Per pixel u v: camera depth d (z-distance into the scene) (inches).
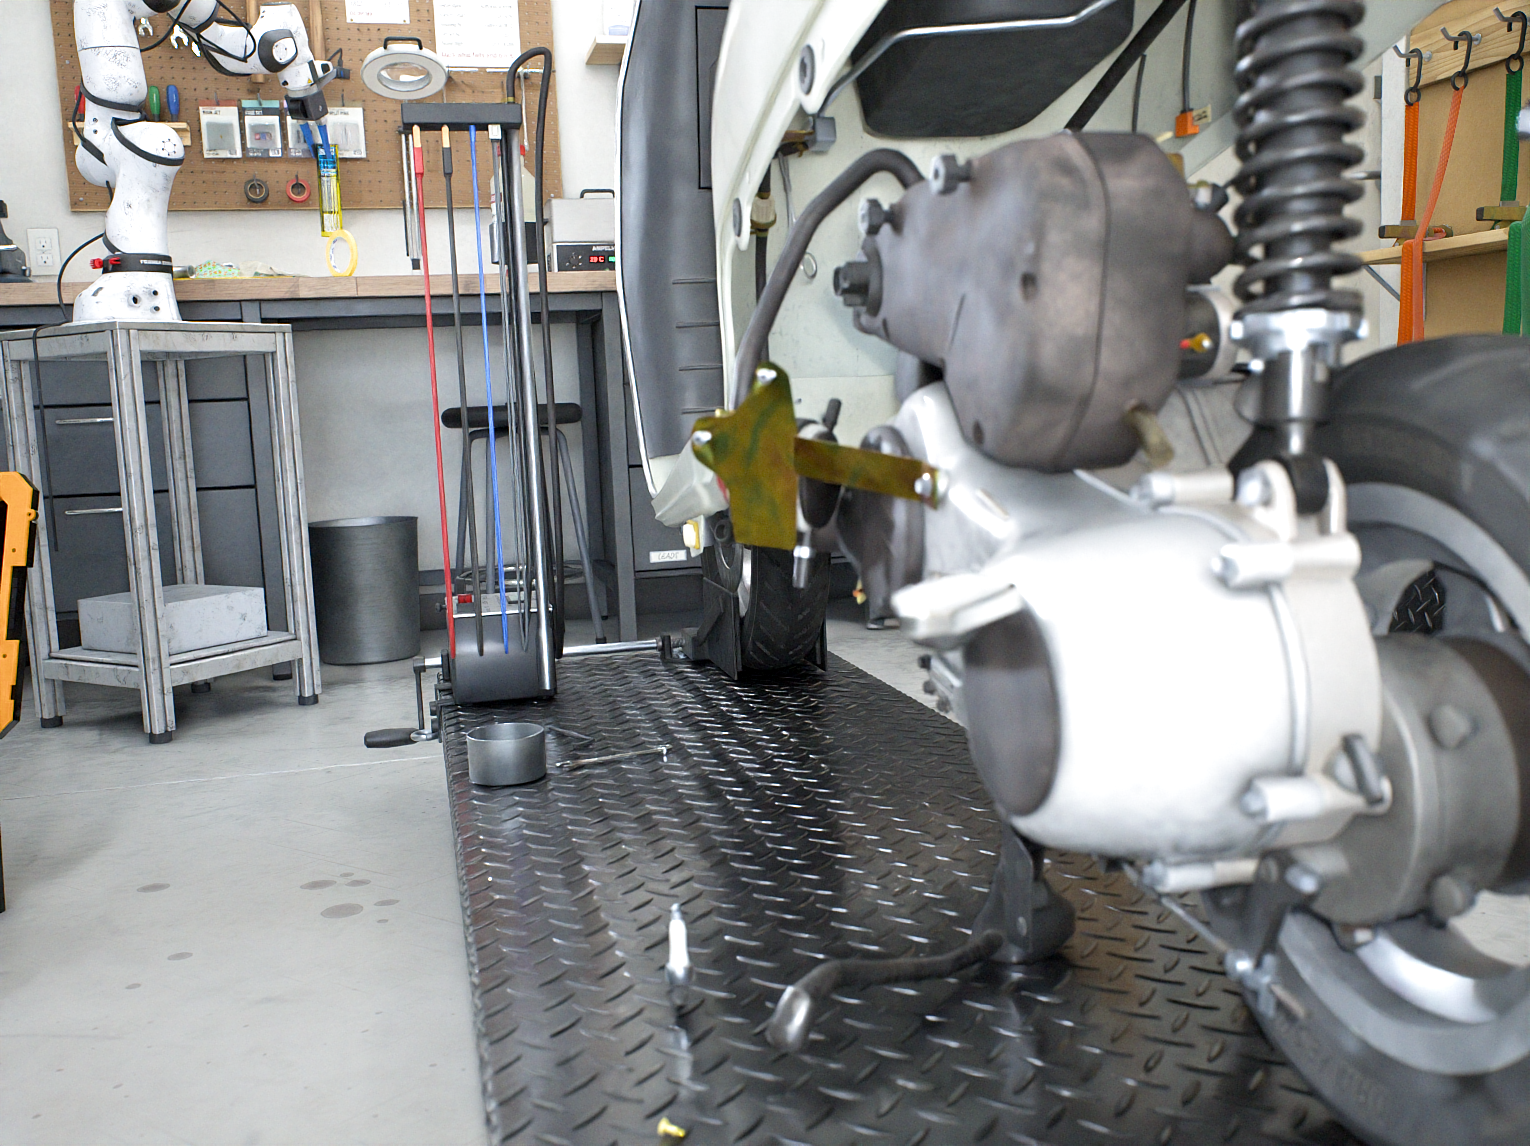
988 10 41.93
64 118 138.97
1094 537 27.01
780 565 75.55
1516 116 88.59
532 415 75.40
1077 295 27.65
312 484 149.28
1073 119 54.23
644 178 68.26
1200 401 36.25
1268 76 26.95
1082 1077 33.14
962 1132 31.03
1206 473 29.17
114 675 106.58
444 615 153.94
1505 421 23.40
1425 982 28.13
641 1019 37.39
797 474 37.31
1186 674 24.79
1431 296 99.55
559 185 151.16
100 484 123.65
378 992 58.28
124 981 60.57
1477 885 25.95
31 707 120.77
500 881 48.70
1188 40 46.61
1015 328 28.42
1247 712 24.89
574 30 150.70
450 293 127.09
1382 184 102.69
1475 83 94.12
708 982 39.58
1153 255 27.67
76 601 124.22
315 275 147.08
